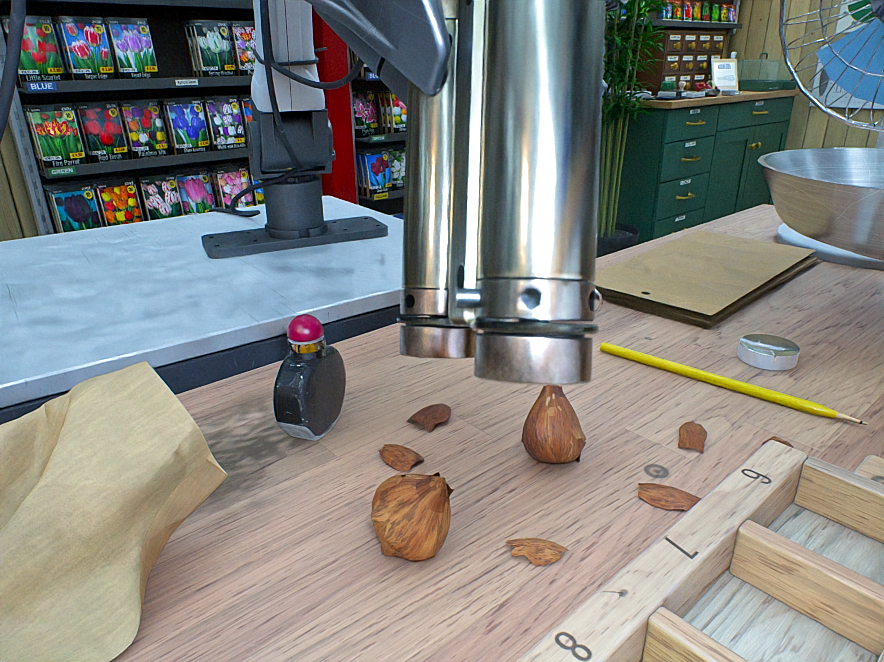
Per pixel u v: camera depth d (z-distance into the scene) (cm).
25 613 25.4
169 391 29.0
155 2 189.1
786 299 58.5
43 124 182.3
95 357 44.0
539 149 9.4
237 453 36.5
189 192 217.3
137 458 27.5
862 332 51.4
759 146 385.0
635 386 43.5
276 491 33.4
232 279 59.4
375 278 59.2
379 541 29.8
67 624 25.4
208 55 204.7
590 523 30.8
